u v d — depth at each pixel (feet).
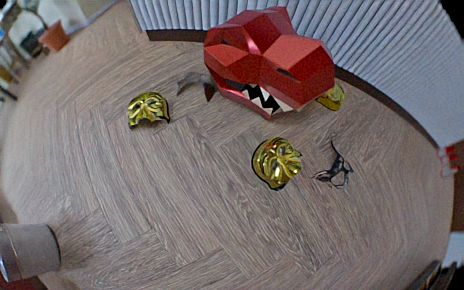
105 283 1.245
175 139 1.791
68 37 2.572
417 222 1.503
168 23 1.799
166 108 1.833
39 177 1.528
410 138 2.034
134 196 1.604
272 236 1.551
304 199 1.664
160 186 1.649
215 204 1.627
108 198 1.573
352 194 1.687
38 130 1.748
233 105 1.929
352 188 1.708
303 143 1.839
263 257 1.485
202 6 1.496
